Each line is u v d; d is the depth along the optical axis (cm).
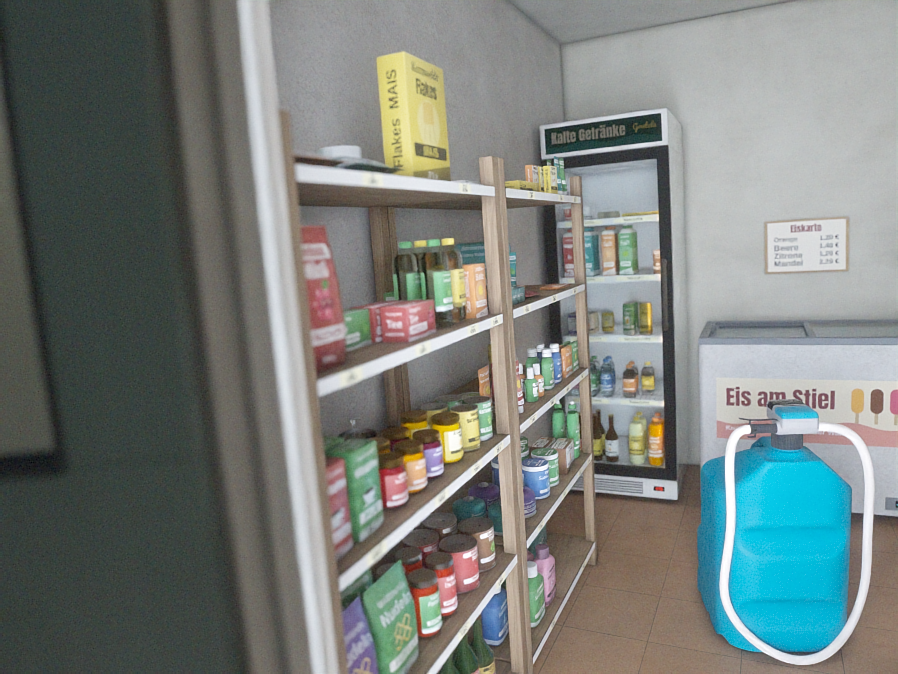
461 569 165.9
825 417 289.2
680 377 337.1
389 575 136.7
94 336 59.1
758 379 299.3
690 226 359.4
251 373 69.6
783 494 198.1
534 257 329.0
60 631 62.7
